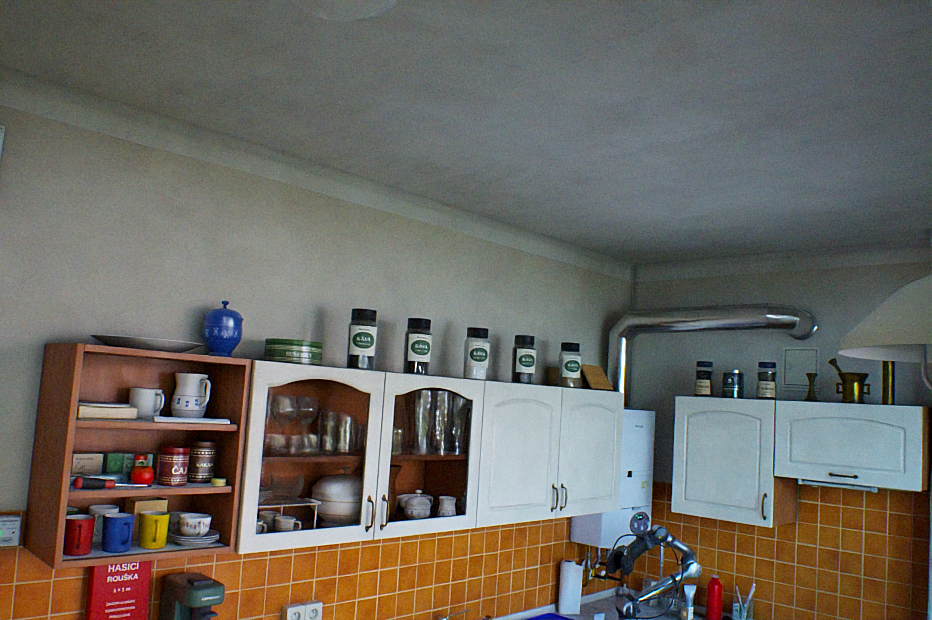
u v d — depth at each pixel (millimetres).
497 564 3340
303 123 2291
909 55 1589
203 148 2409
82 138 2134
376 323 2901
